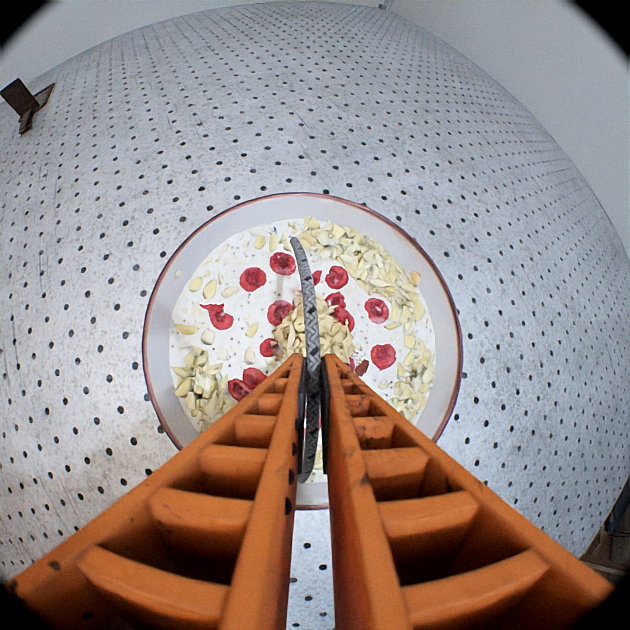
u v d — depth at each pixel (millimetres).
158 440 178
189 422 156
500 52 394
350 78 331
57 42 250
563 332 258
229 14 397
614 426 238
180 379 161
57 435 161
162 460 174
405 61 388
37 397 165
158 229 224
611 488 210
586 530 188
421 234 258
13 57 188
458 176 295
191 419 158
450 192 283
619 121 241
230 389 163
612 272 324
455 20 420
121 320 197
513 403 224
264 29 371
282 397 61
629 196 307
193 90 284
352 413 60
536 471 207
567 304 272
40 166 225
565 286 280
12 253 192
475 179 300
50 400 168
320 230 202
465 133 332
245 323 178
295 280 191
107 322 195
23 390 164
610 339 277
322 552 169
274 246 195
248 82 299
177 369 162
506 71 420
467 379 224
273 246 195
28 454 148
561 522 191
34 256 197
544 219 309
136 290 206
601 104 258
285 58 331
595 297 291
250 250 193
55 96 269
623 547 808
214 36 347
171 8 354
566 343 255
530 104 425
